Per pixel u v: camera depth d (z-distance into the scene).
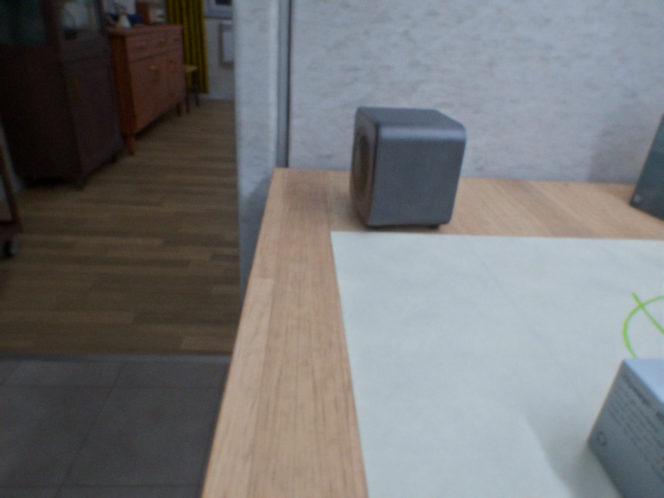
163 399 1.379
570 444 0.208
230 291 1.924
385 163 0.364
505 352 0.264
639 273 0.363
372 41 0.504
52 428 1.260
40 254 2.091
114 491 1.112
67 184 2.881
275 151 0.556
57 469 1.153
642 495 0.175
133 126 3.360
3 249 2.011
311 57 0.507
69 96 2.528
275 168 0.541
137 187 2.915
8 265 1.990
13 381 1.402
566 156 0.576
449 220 0.399
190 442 1.250
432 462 0.195
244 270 0.625
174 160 3.462
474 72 0.524
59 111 2.558
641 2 0.501
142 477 1.149
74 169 2.709
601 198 0.523
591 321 0.298
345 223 0.412
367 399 0.224
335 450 0.197
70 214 2.492
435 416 0.218
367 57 0.511
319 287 0.313
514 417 0.220
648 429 0.173
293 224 0.403
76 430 1.260
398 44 0.506
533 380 0.244
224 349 1.597
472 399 0.229
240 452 0.193
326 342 0.261
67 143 2.639
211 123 4.620
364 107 0.412
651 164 0.477
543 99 0.543
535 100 0.543
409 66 0.517
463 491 0.184
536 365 0.255
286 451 0.195
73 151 2.662
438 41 0.507
